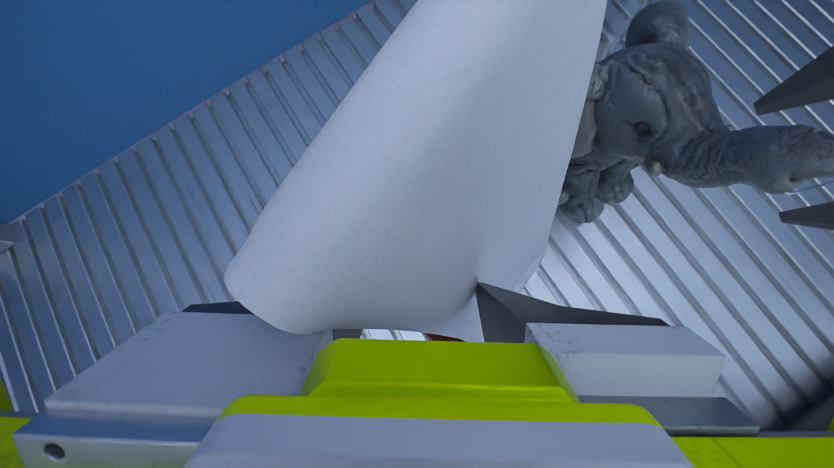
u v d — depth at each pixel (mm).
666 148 276
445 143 64
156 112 511
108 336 477
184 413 52
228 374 58
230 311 83
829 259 429
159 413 52
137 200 516
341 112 59
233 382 57
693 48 500
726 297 431
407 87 58
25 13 338
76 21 367
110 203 526
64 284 498
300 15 510
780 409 403
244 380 57
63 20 360
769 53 490
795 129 204
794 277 428
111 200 533
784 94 109
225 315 77
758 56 491
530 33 69
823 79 101
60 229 516
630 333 75
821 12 500
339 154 56
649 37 307
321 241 56
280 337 69
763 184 221
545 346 70
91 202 521
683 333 76
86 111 452
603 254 451
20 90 390
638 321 85
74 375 470
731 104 479
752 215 449
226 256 488
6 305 503
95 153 510
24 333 487
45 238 515
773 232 441
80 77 414
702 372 69
